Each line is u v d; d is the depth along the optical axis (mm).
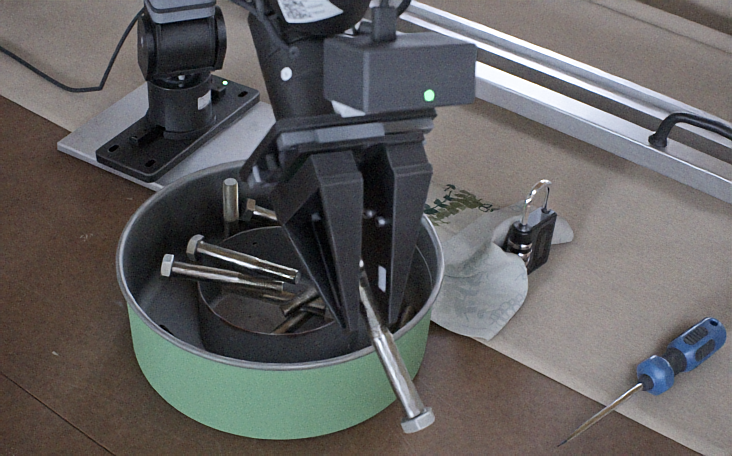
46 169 1024
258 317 873
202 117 1043
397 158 587
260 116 1099
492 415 805
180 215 890
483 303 899
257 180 599
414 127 601
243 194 919
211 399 751
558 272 943
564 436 791
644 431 798
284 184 602
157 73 982
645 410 814
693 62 1286
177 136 1037
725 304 921
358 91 513
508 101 1076
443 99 530
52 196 989
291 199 596
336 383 741
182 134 1037
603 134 1026
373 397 775
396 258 598
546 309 903
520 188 1042
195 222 908
